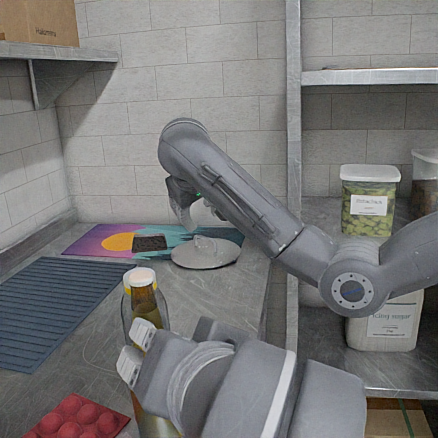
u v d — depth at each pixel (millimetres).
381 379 948
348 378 180
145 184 1255
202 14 1050
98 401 573
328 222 959
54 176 1233
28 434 493
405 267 525
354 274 549
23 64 1067
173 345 260
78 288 894
